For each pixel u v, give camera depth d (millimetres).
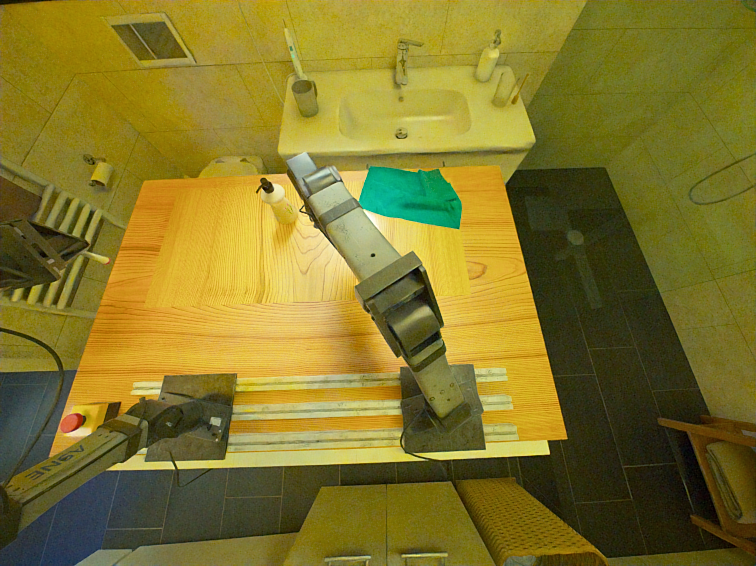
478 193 824
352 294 709
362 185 838
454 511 961
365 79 1043
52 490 311
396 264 270
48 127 936
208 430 554
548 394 616
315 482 1270
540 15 915
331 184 364
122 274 742
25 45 873
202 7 857
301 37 954
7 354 814
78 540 1194
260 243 768
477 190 828
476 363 643
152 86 1095
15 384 1445
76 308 964
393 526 889
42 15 847
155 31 898
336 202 340
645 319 1520
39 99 911
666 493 1222
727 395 1265
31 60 890
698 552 1134
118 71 1031
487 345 658
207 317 694
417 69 1061
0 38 811
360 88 1024
